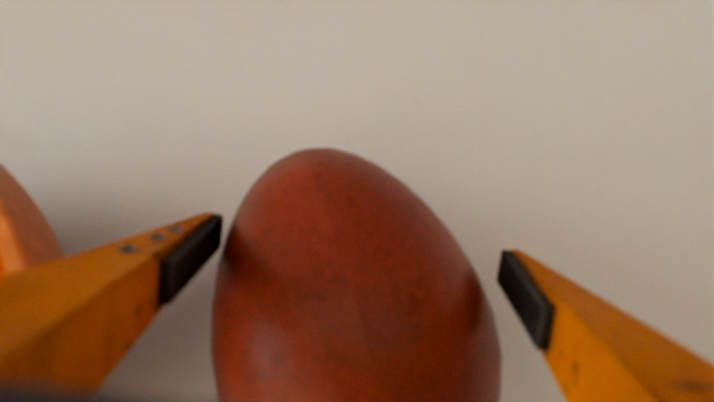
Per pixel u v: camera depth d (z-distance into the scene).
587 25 0.173
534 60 0.171
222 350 0.109
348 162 0.121
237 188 0.162
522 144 0.166
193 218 0.117
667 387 0.064
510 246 0.160
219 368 0.111
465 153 0.165
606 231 0.161
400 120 0.166
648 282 0.159
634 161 0.165
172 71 0.168
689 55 0.172
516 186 0.163
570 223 0.161
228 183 0.162
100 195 0.161
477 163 0.164
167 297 0.095
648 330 0.083
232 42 0.170
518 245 0.160
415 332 0.099
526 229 0.161
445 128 0.166
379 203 0.112
